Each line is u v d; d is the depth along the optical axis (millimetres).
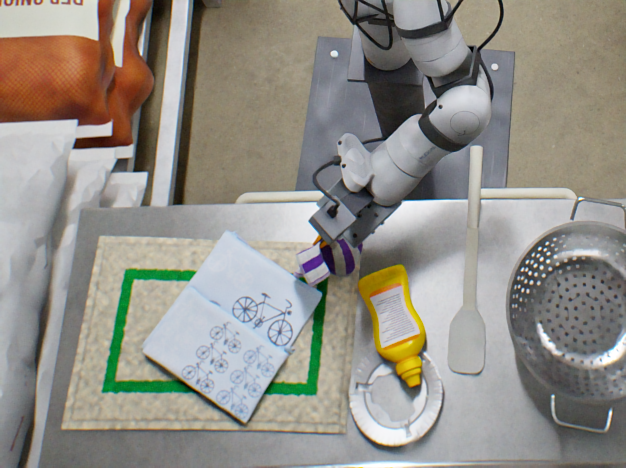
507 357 1463
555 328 1464
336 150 2473
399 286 1459
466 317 1476
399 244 1520
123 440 1428
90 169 1881
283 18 2615
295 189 2440
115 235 1526
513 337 1377
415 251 1516
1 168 1611
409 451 1420
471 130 1244
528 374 1455
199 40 2592
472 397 1444
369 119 2502
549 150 2488
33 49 1912
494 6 2628
